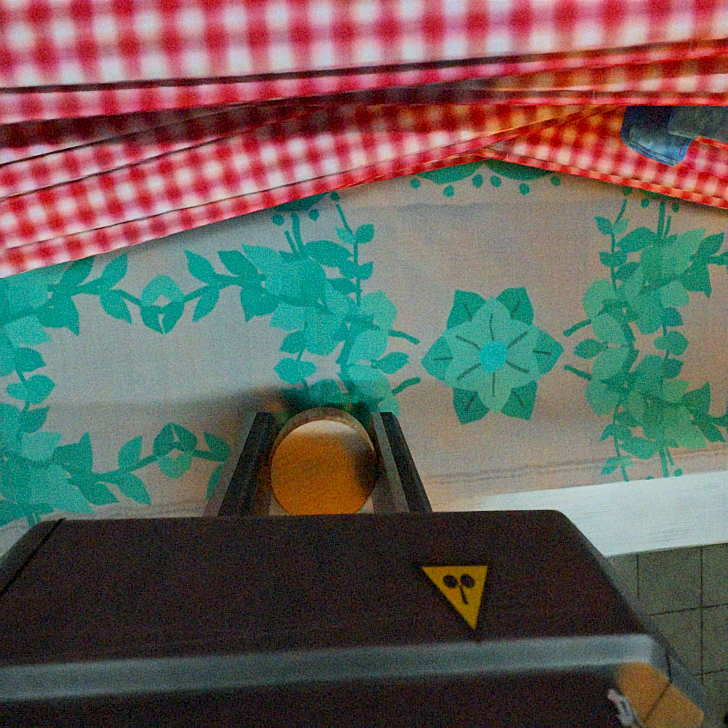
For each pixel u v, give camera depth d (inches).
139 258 5.18
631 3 2.60
